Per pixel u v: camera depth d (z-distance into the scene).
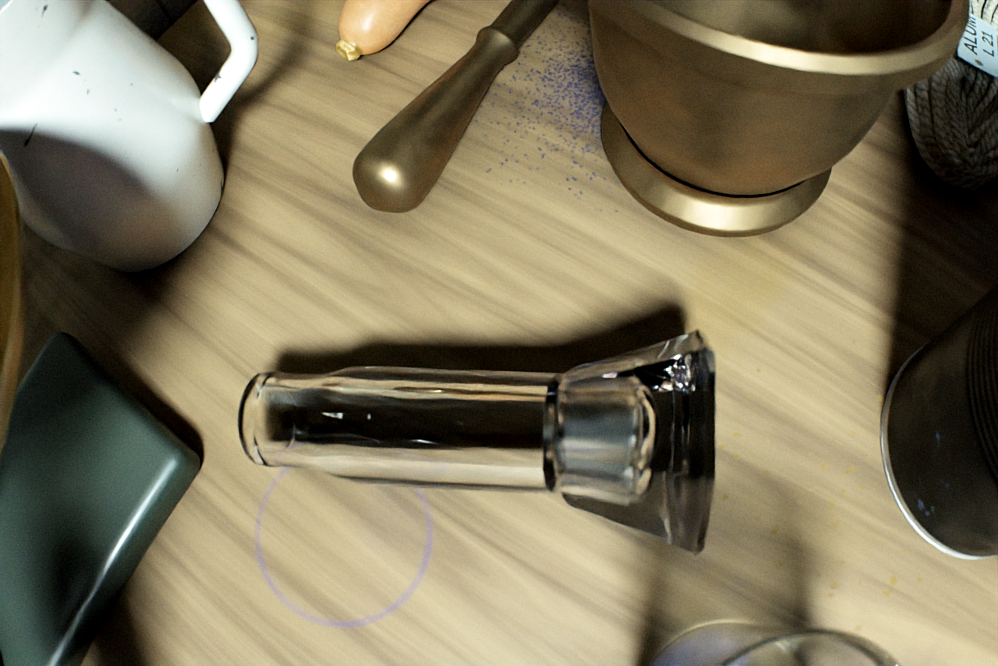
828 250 0.289
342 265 0.304
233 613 0.251
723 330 0.279
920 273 0.282
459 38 0.349
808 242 0.291
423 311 0.292
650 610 0.242
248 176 0.327
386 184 0.283
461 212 0.309
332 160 0.326
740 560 0.246
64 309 0.309
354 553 0.257
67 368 0.272
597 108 0.325
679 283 0.288
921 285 0.280
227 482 0.271
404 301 0.295
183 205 0.286
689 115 0.218
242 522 0.264
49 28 0.184
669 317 0.283
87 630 0.236
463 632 0.244
